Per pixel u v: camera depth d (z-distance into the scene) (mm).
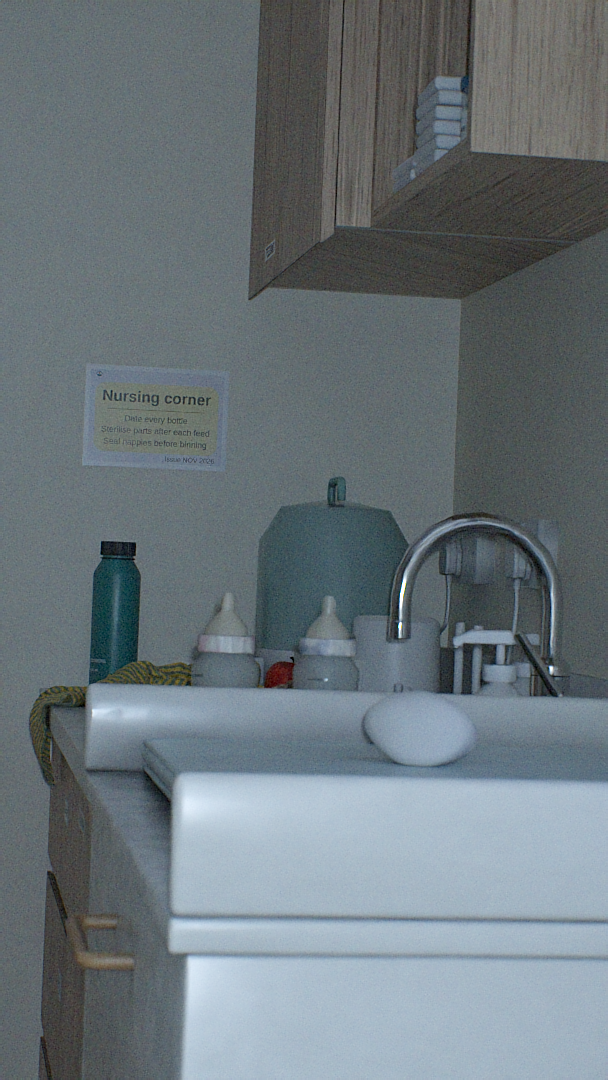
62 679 3117
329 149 2552
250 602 3161
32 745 3110
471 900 1214
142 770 1968
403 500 3199
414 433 3202
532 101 2074
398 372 3198
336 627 2077
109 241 3128
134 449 3133
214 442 3152
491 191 2279
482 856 1215
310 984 1201
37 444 3111
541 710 2027
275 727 1986
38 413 3111
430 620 2812
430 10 2551
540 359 2760
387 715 1718
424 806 1209
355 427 3187
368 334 3190
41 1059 3039
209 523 3152
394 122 2544
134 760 1965
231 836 1192
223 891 1191
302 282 3088
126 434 3131
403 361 3199
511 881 1217
